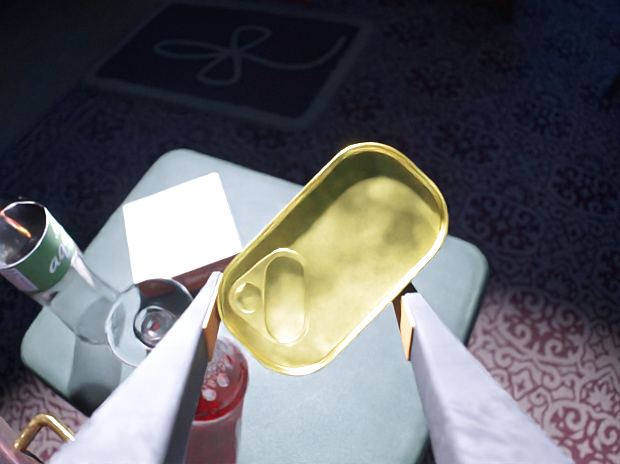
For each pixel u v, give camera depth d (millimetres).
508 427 119
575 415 744
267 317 192
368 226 193
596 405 747
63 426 290
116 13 1759
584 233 954
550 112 1173
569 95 1206
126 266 530
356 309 191
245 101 1302
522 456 109
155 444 116
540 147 1106
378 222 193
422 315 174
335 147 1172
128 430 120
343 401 419
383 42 1410
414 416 408
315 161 1152
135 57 1513
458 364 146
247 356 453
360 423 407
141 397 133
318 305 192
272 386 433
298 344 191
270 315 192
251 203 564
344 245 193
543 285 899
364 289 192
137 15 1718
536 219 990
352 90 1290
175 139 1255
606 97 1158
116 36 1644
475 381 138
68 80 1518
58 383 460
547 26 1406
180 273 468
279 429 410
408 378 427
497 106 1202
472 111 1199
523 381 797
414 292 190
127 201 595
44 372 468
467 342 460
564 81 1241
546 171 1062
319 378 433
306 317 190
